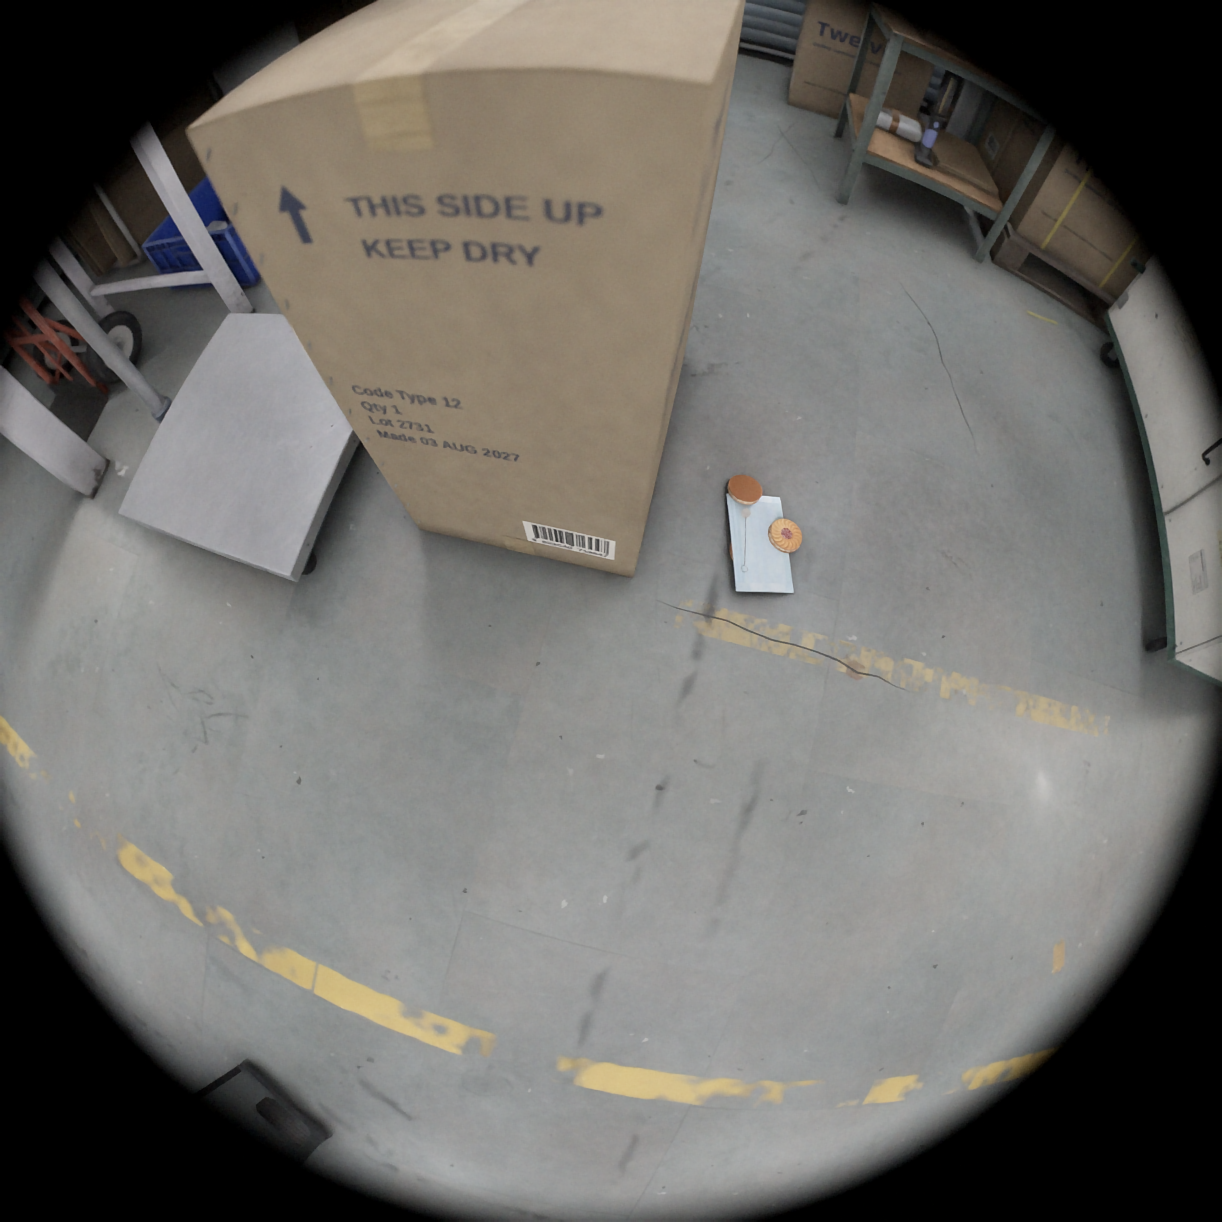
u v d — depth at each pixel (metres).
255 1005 0.701
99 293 1.030
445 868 0.804
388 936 0.765
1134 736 0.837
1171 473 0.802
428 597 0.930
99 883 0.739
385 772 0.846
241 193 0.300
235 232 0.997
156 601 0.924
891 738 0.861
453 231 0.340
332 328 0.469
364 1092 0.660
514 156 0.272
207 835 0.797
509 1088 0.682
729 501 0.971
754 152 1.336
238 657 0.895
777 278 1.151
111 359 0.744
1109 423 1.081
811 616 0.922
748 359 1.074
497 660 0.901
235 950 0.734
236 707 0.869
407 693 0.884
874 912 0.774
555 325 0.423
